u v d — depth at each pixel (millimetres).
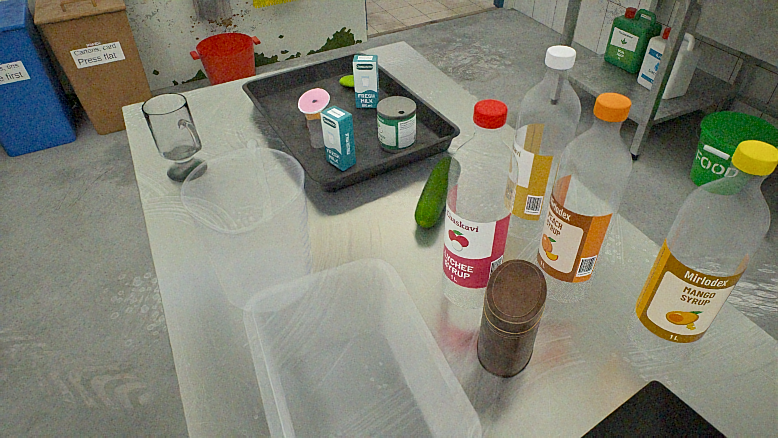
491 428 591
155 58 2795
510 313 573
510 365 621
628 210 2044
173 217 876
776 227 1950
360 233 834
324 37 3140
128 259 1929
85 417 1474
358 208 879
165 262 799
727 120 2055
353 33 3207
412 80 1205
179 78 2913
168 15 2697
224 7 2681
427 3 3724
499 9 3601
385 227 842
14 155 2441
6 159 2434
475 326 695
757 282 1760
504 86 2802
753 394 612
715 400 608
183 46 2821
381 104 970
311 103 964
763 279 1768
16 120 2349
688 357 651
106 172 2335
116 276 1868
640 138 2201
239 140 1042
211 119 1105
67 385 1550
